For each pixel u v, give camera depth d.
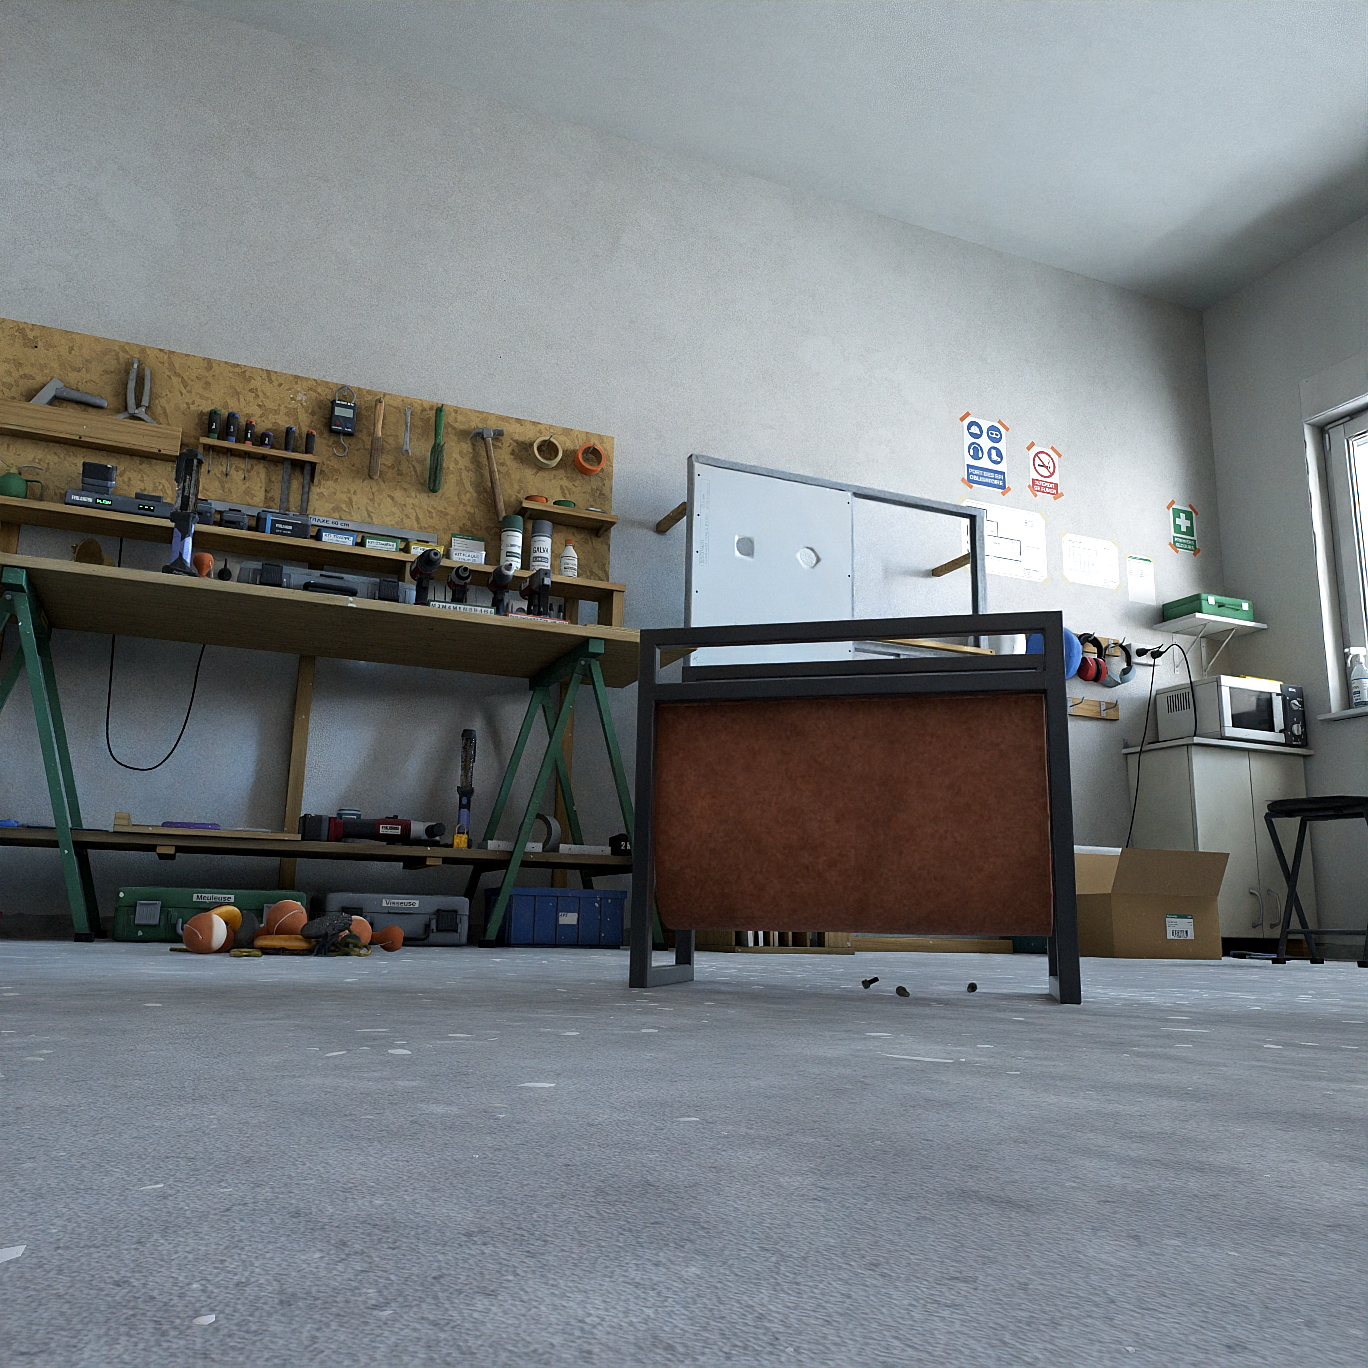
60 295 3.382
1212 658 4.971
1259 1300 0.208
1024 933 1.191
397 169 3.882
